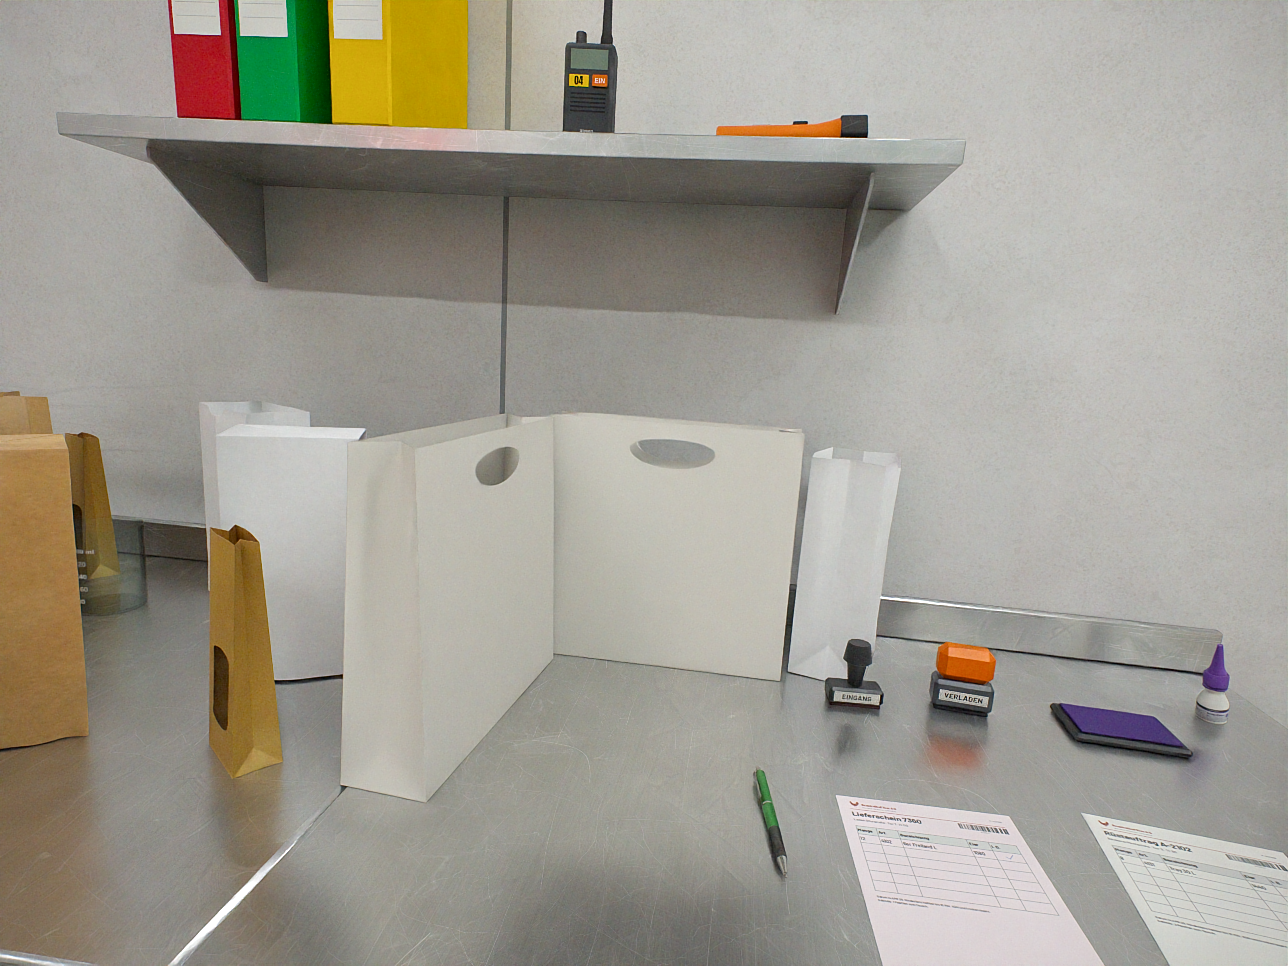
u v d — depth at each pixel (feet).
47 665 2.129
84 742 2.206
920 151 2.388
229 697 2.051
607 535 2.883
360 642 1.995
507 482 2.384
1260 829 2.150
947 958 1.602
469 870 1.767
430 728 1.998
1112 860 1.960
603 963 1.530
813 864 1.861
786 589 2.809
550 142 2.552
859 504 2.752
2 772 2.051
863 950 1.608
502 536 2.373
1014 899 1.791
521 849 1.847
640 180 2.862
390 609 1.991
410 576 1.951
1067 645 3.278
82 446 3.410
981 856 1.934
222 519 2.482
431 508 1.920
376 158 2.795
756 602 2.834
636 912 1.669
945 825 2.050
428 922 1.608
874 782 2.234
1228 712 2.769
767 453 2.743
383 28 2.583
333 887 1.693
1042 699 2.869
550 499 2.785
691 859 1.849
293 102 2.678
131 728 2.290
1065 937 1.686
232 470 2.459
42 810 1.906
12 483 1.971
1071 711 2.700
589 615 2.943
